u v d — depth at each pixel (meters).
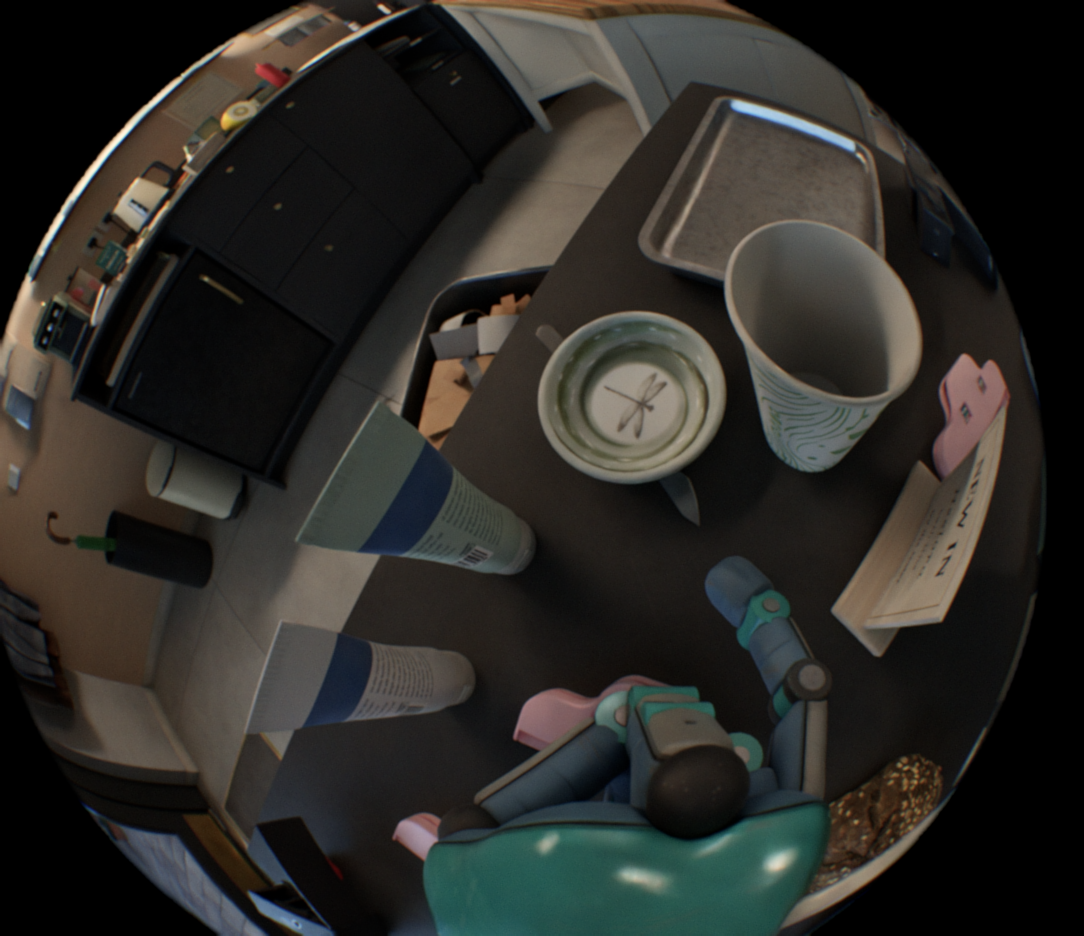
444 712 0.267
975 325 0.170
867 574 0.183
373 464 0.172
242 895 0.956
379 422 0.164
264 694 0.156
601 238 0.309
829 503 0.211
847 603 0.185
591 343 0.270
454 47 1.130
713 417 0.226
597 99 1.529
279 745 1.312
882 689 0.171
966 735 0.115
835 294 0.164
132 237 0.979
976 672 0.132
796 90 0.416
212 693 1.513
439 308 0.790
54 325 0.663
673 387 0.253
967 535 0.092
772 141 0.267
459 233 1.547
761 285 0.169
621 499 0.259
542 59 1.187
